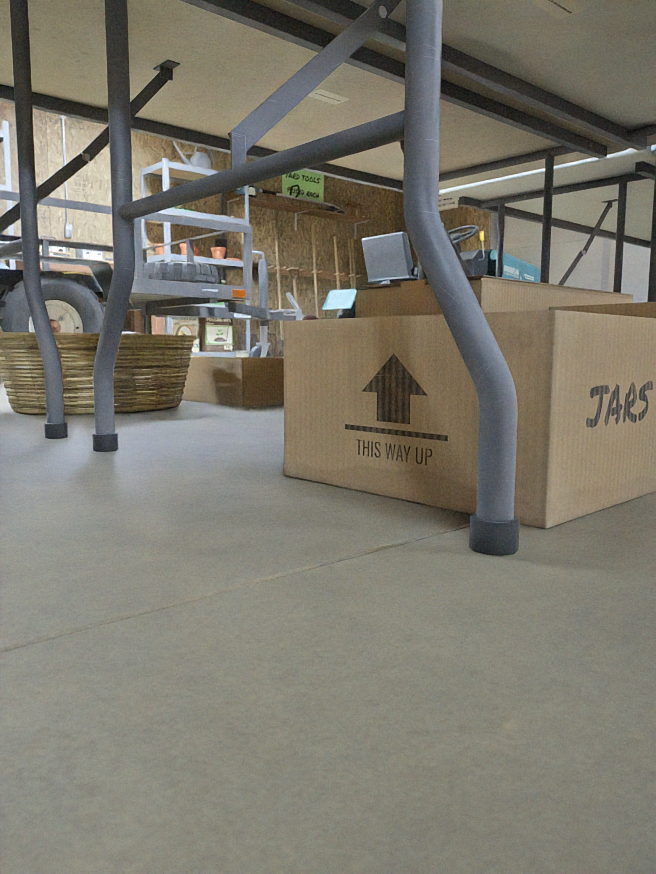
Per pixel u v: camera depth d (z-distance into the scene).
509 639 0.319
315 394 0.680
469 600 0.369
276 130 1.809
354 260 8.309
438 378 0.572
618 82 1.475
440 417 0.574
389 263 4.744
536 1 1.133
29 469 0.760
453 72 1.429
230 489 0.657
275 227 7.611
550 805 0.203
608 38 1.267
